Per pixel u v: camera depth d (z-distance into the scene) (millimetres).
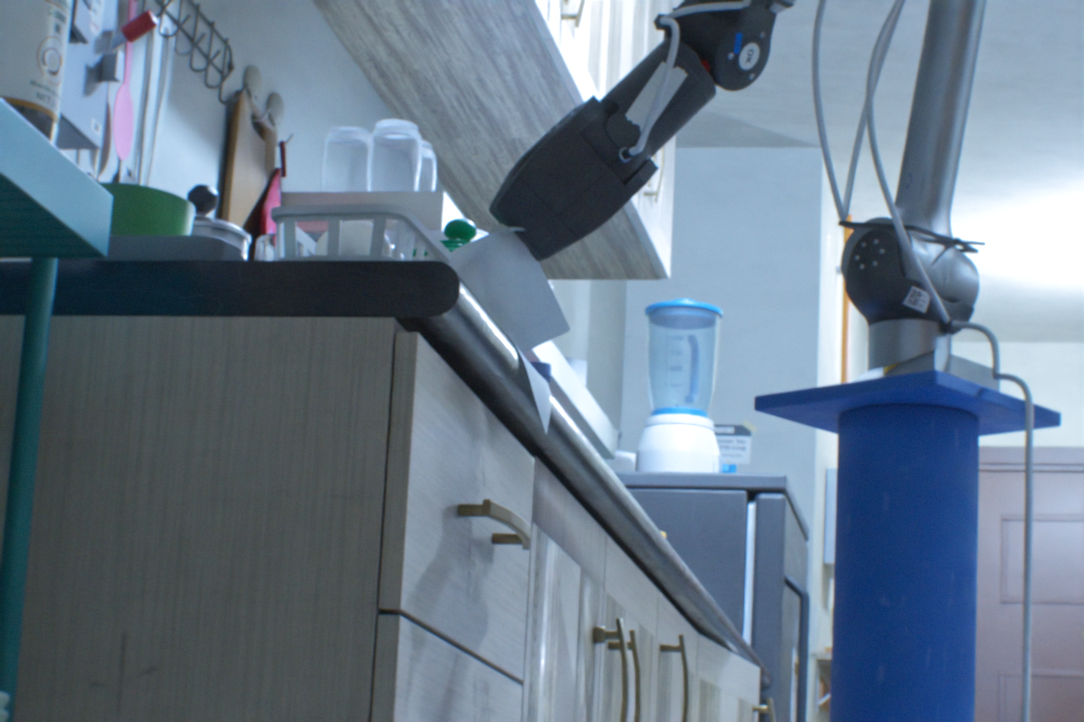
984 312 7989
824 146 1873
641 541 2622
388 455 1688
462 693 1851
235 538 1691
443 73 3764
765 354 6338
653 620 2859
